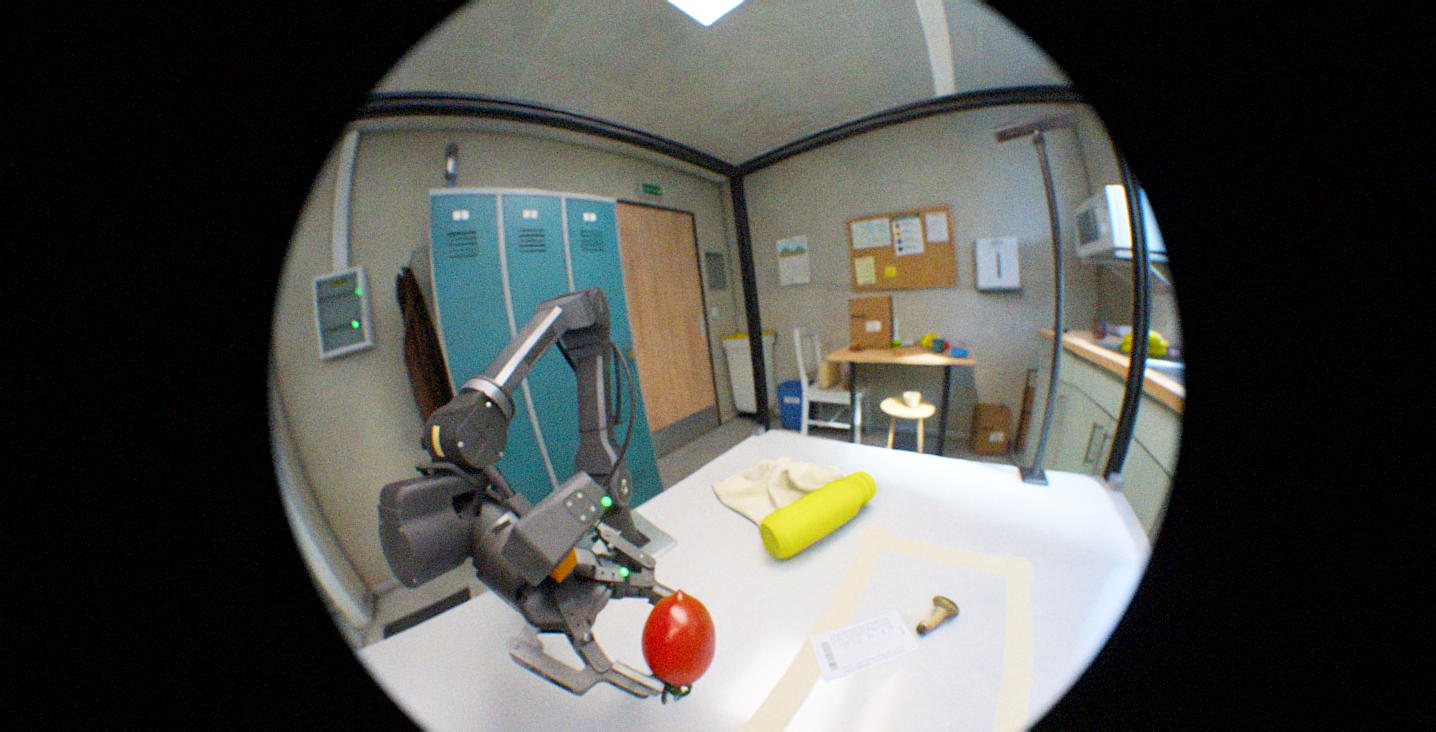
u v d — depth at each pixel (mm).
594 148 1645
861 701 182
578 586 180
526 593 155
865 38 810
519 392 1064
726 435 2659
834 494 441
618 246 1376
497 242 925
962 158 1333
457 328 851
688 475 2037
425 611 760
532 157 1340
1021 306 1383
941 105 353
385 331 895
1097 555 196
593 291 394
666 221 2230
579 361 435
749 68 1099
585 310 369
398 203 825
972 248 1506
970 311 1633
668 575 398
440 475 165
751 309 808
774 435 867
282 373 444
